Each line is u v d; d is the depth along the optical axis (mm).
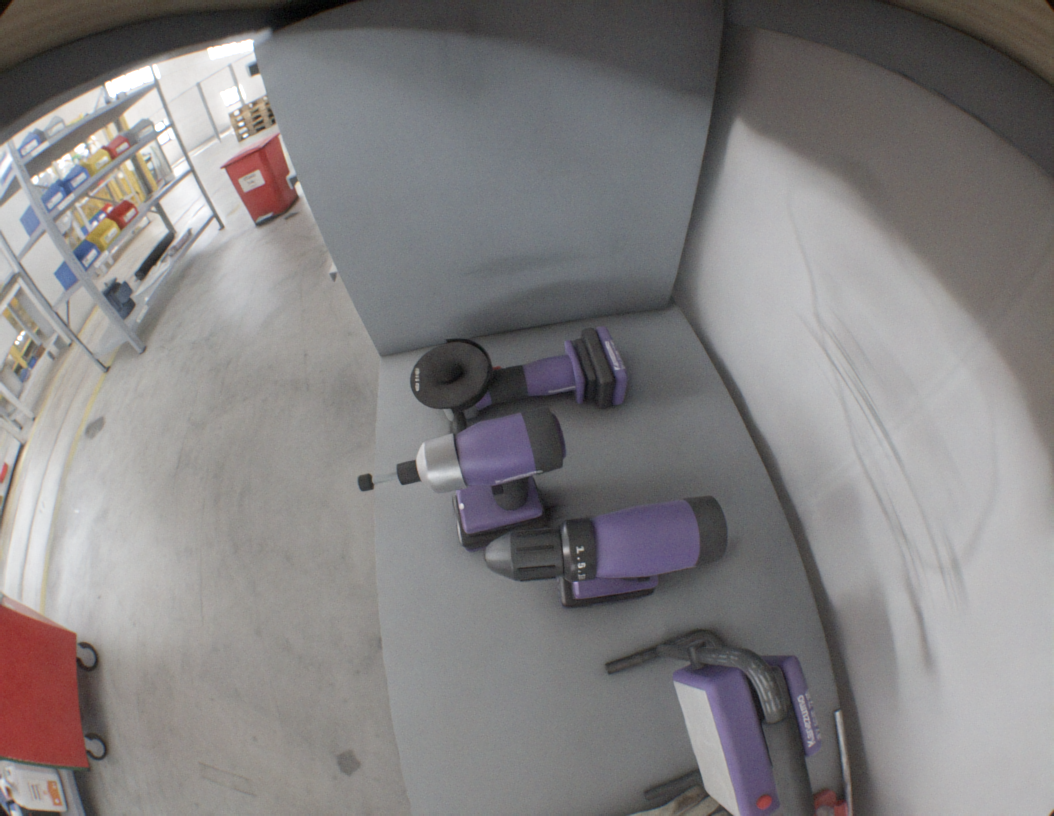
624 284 676
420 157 418
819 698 329
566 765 335
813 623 396
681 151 457
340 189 424
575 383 597
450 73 330
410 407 646
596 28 298
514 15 276
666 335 708
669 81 362
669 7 267
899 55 102
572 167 470
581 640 431
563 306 700
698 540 272
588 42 314
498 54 319
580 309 713
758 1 204
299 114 317
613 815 285
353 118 347
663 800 290
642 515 288
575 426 608
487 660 421
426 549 509
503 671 413
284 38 226
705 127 422
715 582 455
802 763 129
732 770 185
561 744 353
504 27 289
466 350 586
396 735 359
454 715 379
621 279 665
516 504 432
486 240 552
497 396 595
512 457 328
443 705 386
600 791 309
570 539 281
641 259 631
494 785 321
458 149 420
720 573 461
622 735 353
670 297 770
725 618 425
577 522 296
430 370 574
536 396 644
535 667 414
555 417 348
